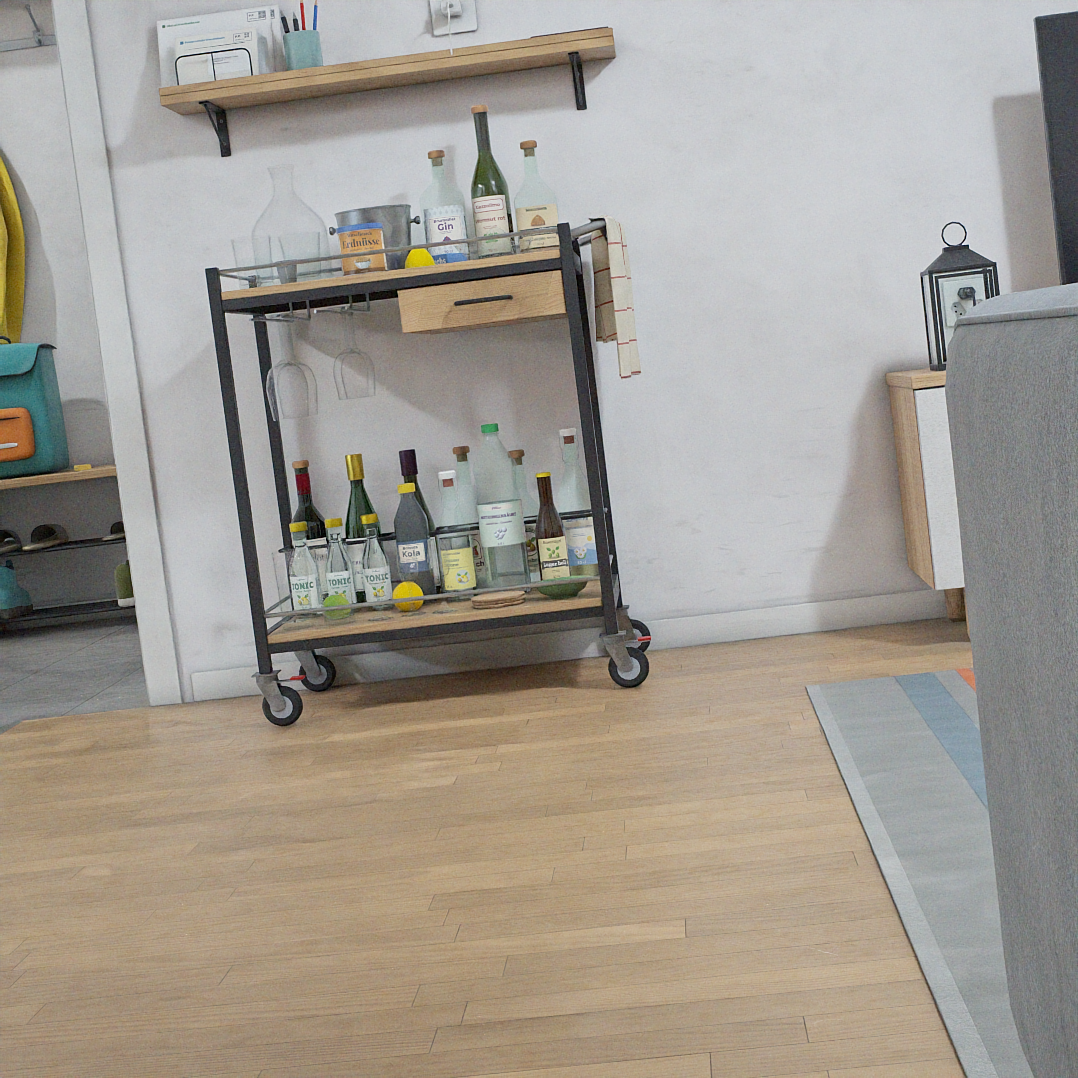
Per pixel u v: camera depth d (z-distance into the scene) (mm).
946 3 3994
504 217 3941
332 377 4132
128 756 3633
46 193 6065
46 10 6016
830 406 4077
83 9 4084
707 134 4044
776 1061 1710
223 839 2846
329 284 3674
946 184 4025
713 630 4119
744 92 4032
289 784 3188
